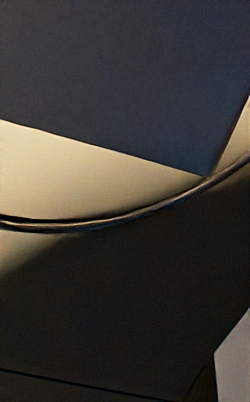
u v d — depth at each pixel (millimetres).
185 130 132
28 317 244
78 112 124
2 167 208
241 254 251
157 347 268
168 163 135
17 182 212
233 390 75
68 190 218
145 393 282
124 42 119
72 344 257
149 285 249
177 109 129
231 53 124
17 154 206
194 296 257
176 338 268
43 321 247
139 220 231
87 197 221
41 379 263
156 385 281
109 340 260
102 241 232
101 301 248
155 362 273
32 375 260
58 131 125
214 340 274
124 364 269
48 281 237
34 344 252
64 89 121
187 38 121
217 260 249
